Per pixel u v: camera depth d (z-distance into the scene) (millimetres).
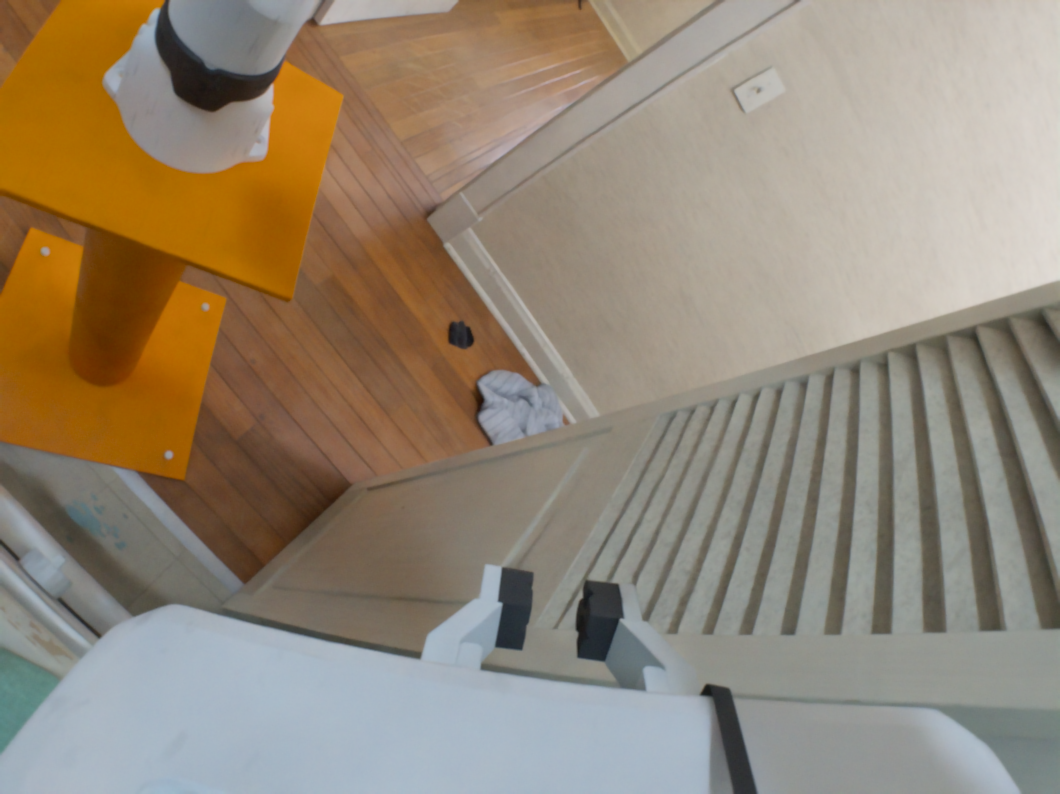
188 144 496
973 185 1115
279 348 1469
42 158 425
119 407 1134
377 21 2084
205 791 77
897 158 1172
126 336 885
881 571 353
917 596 314
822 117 1207
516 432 1910
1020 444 347
